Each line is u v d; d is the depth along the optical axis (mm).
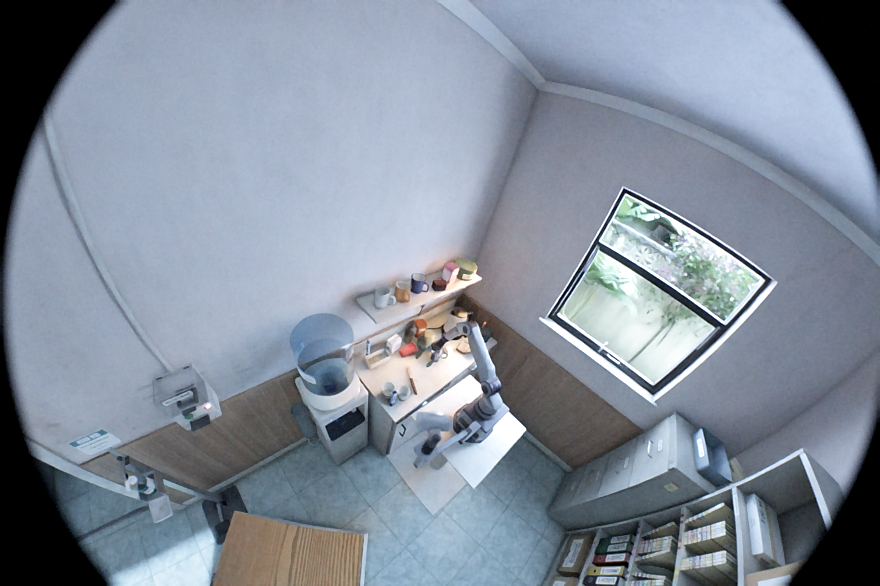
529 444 2093
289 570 556
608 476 1272
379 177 879
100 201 261
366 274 1152
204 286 590
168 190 387
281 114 499
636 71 600
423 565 1124
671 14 272
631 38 440
